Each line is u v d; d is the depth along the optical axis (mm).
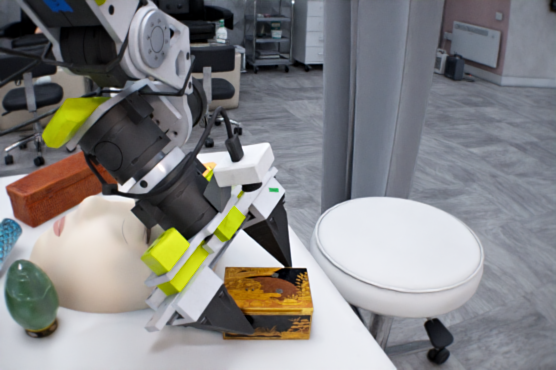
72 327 392
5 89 2521
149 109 340
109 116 323
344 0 1142
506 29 4338
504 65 4506
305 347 385
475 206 1940
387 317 897
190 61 364
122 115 328
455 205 1947
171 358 368
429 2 993
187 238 354
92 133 324
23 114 2684
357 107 1173
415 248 781
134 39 278
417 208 921
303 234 1710
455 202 1974
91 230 419
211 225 345
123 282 408
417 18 980
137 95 337
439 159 2456
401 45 998
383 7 1029
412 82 1050
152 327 313
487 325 1226
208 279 339
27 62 1973
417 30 995
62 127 302
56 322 389
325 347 385
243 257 512
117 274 406
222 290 348
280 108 3282
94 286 403
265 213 401
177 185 341
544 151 2680
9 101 2081
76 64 280
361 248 781
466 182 2180
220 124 2872
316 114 3168
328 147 1379
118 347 375
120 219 438
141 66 293
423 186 2124
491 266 1510
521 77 4668
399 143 1087
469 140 2789
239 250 525
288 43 4847
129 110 329
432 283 695
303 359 372
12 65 1947
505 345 1139
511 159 2508
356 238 810
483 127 3079
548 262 1513
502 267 1501
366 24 1071
